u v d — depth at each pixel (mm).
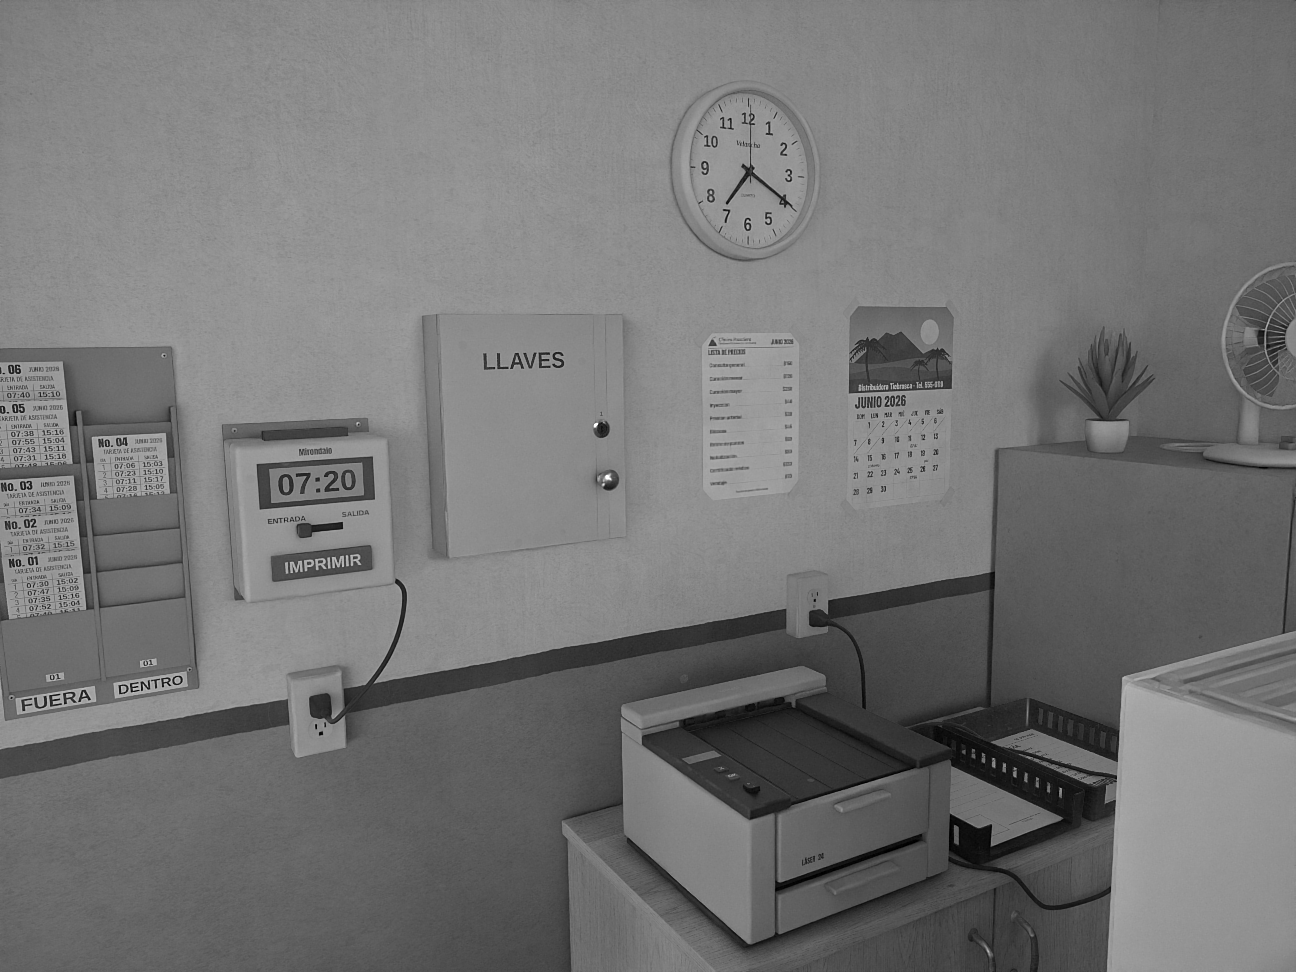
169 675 1365
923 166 1951
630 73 1616
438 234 1488
